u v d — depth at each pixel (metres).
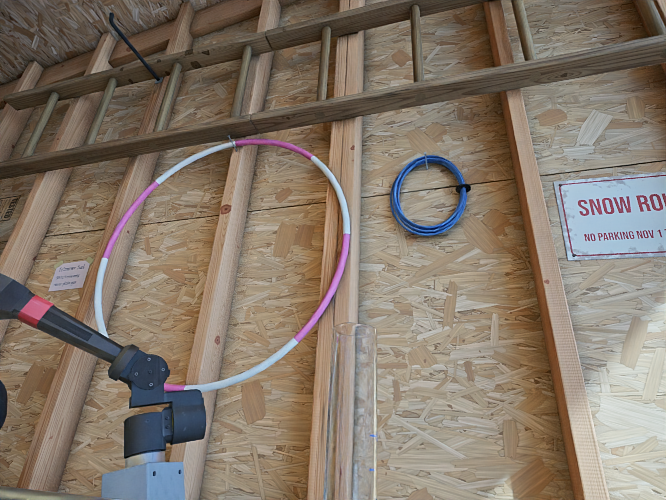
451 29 1.408
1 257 1.387
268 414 0.989
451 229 1.074
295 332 1.065
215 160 1.441
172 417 0.624
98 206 1.505
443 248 1.056
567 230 0.987
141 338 1.190
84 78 1.625
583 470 0.705
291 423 0.965
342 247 1.013
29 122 1.906
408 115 1.289
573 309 0.906
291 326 1.076
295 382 1.006
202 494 0.949
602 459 0.776
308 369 1.012
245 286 1.172
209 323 1.045
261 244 1.222
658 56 0.999
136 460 0.574
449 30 1.409
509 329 0.925
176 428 0.612
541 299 0.890
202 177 1.421
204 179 1.414
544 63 1.034
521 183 1.002
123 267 1.323
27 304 0.588
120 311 1.257
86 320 1.174
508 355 0.901
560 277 0.858
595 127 1.091
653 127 1.045
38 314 0.590
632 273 0.906
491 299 0.965
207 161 1.451
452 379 0.911
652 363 0.822
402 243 1.095
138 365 0.620
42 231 1.502
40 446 1.020
